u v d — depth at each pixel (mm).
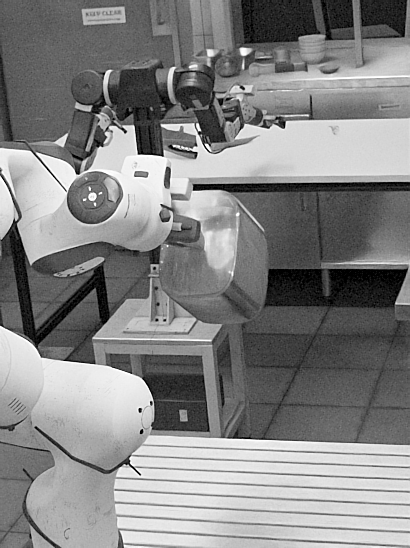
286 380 4500
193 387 3910
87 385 1504
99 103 3661
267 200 5014
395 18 8795
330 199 4964
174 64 5638
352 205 4948
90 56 5732
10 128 5994
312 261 5053
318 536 1889
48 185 1667
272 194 5000
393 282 5311
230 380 4544
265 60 5238
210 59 5079
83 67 5760
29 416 1523
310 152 4251
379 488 2006
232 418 3946
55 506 1557
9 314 5381
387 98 4762
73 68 5774
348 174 3956
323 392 4379
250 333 4937
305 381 4477
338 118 4841
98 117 3691
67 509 1557
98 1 5630
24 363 1409
